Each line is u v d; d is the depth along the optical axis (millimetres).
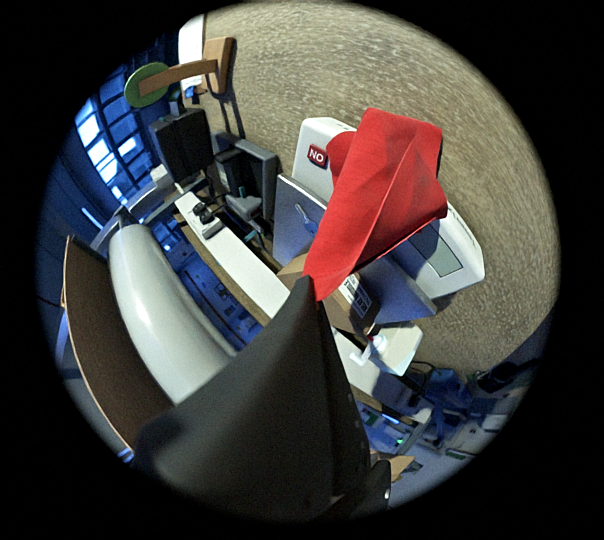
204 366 194
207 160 416
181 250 3604
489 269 102
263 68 114
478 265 81
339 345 439
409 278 141
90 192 1223
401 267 145
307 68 96
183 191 573
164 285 249
